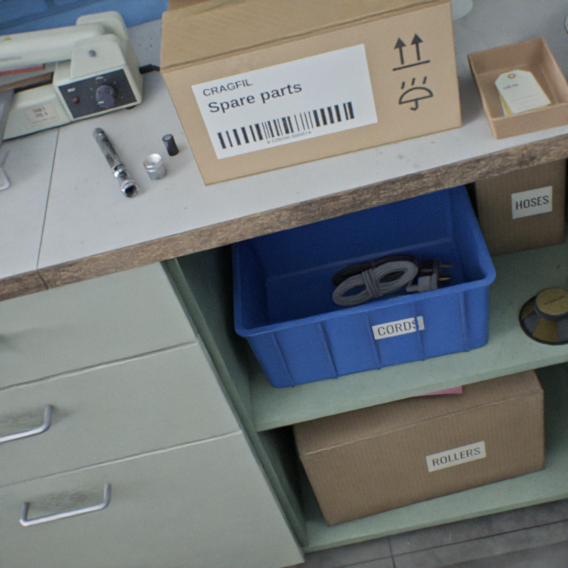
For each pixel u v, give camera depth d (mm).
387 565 1494
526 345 1174
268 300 1348
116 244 887
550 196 1216
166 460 1185
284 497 1334
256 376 1251
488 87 915
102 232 907
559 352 1153
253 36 807
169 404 1095
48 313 951
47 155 1041
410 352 1180
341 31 794
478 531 1498
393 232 1333
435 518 1439
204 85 828
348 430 1316
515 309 1223
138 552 1363
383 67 825
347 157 895
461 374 1166
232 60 810
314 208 871
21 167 1037
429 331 1146
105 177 978
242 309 1150
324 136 880
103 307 954
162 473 1208
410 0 783
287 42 799
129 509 1267
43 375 1027
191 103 842
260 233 888
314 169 894
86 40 1005
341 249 1351
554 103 869
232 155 891
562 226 1262
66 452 1146
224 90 833
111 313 962
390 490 1418
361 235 1333
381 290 1276
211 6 864
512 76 911
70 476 1188
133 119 1052
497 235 1269
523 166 861
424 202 1296
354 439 1301
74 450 1144
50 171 1015
